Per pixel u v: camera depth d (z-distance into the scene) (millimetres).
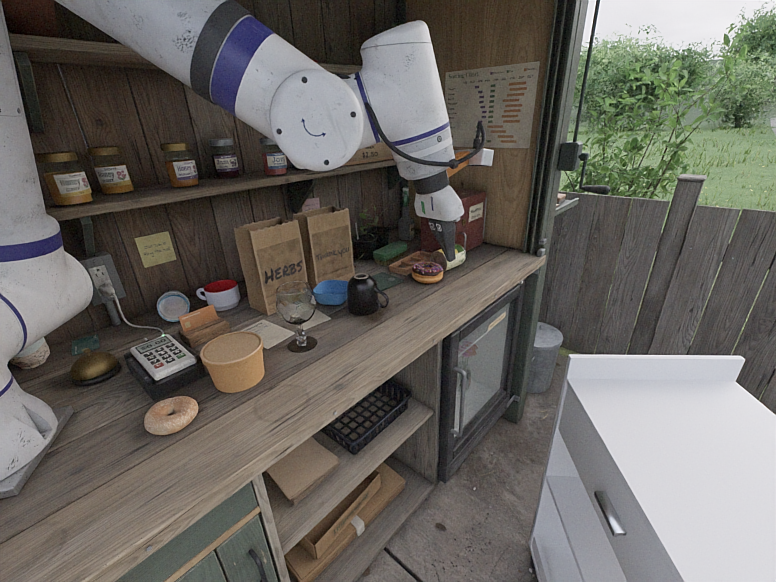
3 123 533
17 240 578
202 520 630
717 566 530
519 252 1419
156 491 542
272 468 992
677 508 609
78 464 590
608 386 882
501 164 1381
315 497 943
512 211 1415
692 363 873
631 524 645
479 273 1245
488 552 1257
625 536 663
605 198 1833
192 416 660
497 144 1364
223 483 552
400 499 1312
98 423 670
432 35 1386
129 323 937
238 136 1125
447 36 1350
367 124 525
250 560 743
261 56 371
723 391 854
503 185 1404
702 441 729
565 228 2009
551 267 2135
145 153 961
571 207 1804
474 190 1447
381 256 1317
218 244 1166
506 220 1444
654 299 1856
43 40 647
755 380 1686
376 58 499
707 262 1654
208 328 912
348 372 781
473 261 1350
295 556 1114
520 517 1362
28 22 667
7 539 488
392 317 990
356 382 751
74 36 808
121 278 994
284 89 373
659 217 1714
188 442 623
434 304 1051
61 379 792
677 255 1731
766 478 652
